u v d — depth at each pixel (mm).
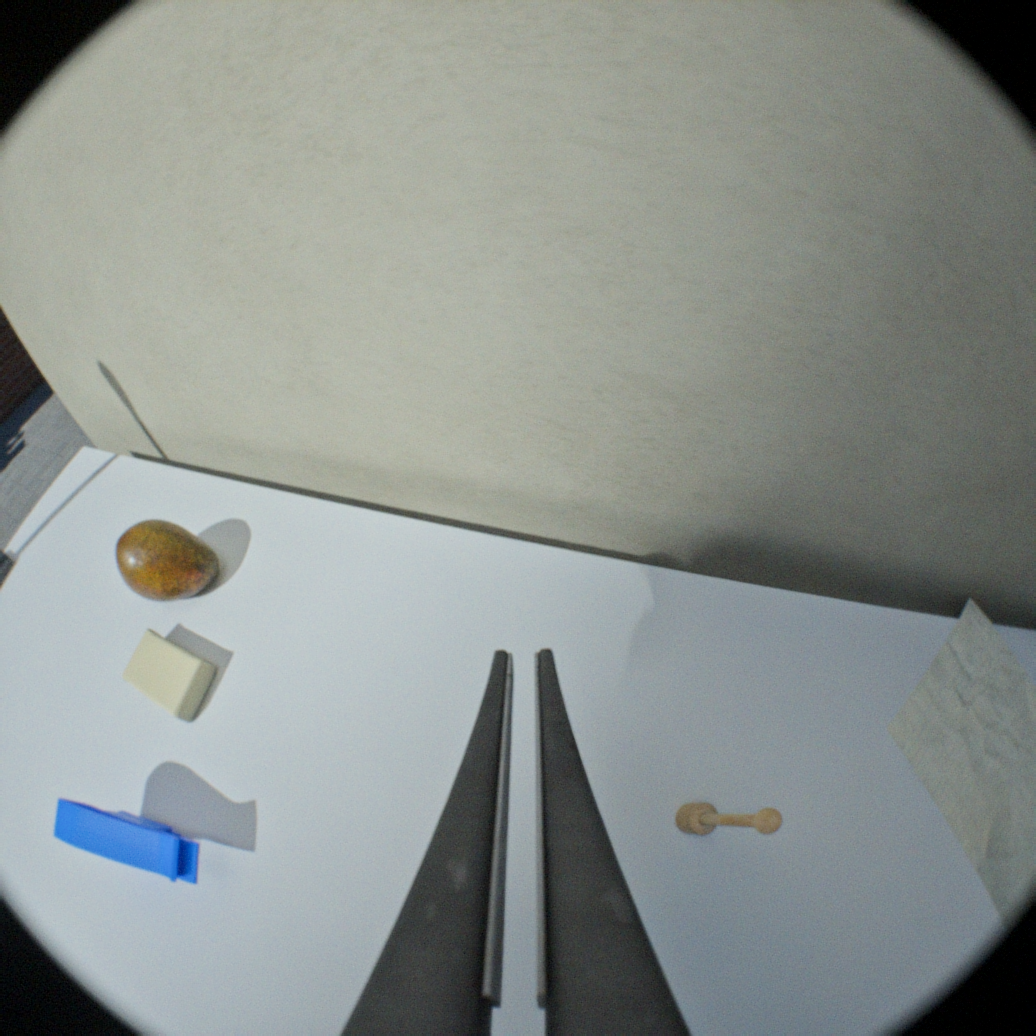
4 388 2075
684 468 300
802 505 292
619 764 244
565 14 106
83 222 214
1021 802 161
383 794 233
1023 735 197
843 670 269
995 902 118
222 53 120
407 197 194
